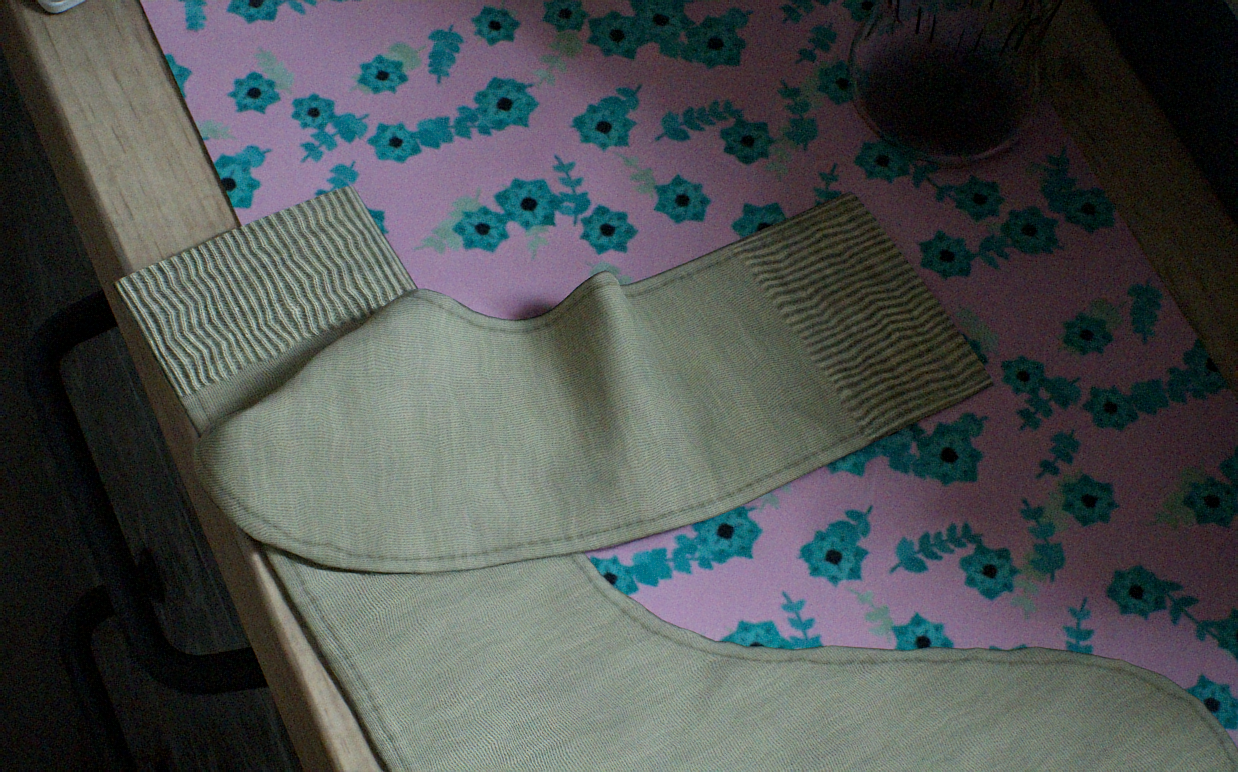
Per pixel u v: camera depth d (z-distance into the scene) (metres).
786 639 0.708
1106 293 0.771
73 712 1.507
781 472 0.728
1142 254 0.779
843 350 0.750
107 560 0.818
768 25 0.809
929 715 0.698
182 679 0.802
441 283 0.754
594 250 0.763
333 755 0.683
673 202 0.774
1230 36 0.760
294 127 0.776
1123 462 0.743
